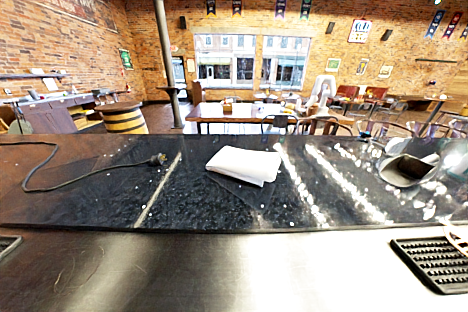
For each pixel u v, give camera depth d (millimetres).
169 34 6046
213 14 5725
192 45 6275
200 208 307
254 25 5955
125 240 254
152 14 5686
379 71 6843
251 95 7410
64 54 3494
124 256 230
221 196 339
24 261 215
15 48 2618
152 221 275
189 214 293
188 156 500
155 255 234
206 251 243
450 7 5212
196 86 5982
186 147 561
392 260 228
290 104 1937
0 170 404
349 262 227
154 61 6540
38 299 178
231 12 5727
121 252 236
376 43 6262
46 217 272
